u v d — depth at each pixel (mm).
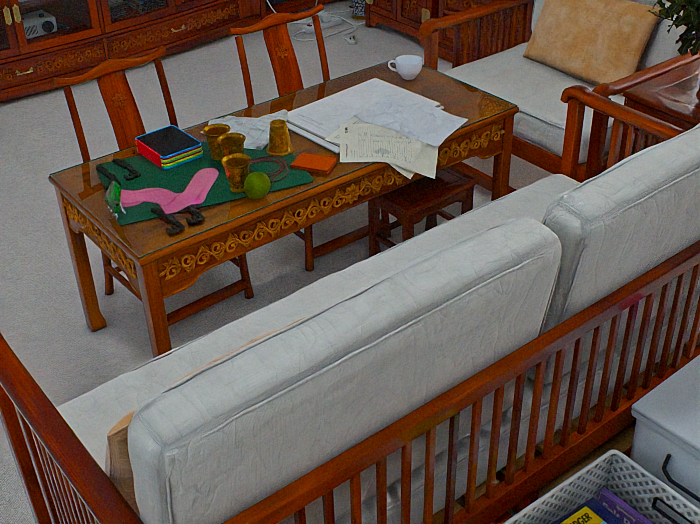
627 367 2159
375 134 2755
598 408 2085
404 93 2999
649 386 2201
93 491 1490
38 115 4292
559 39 3421
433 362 1589
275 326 2228
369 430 1583
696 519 1941
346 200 2651
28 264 3252
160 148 2659
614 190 1784
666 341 2163
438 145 2752
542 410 2004
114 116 2831
